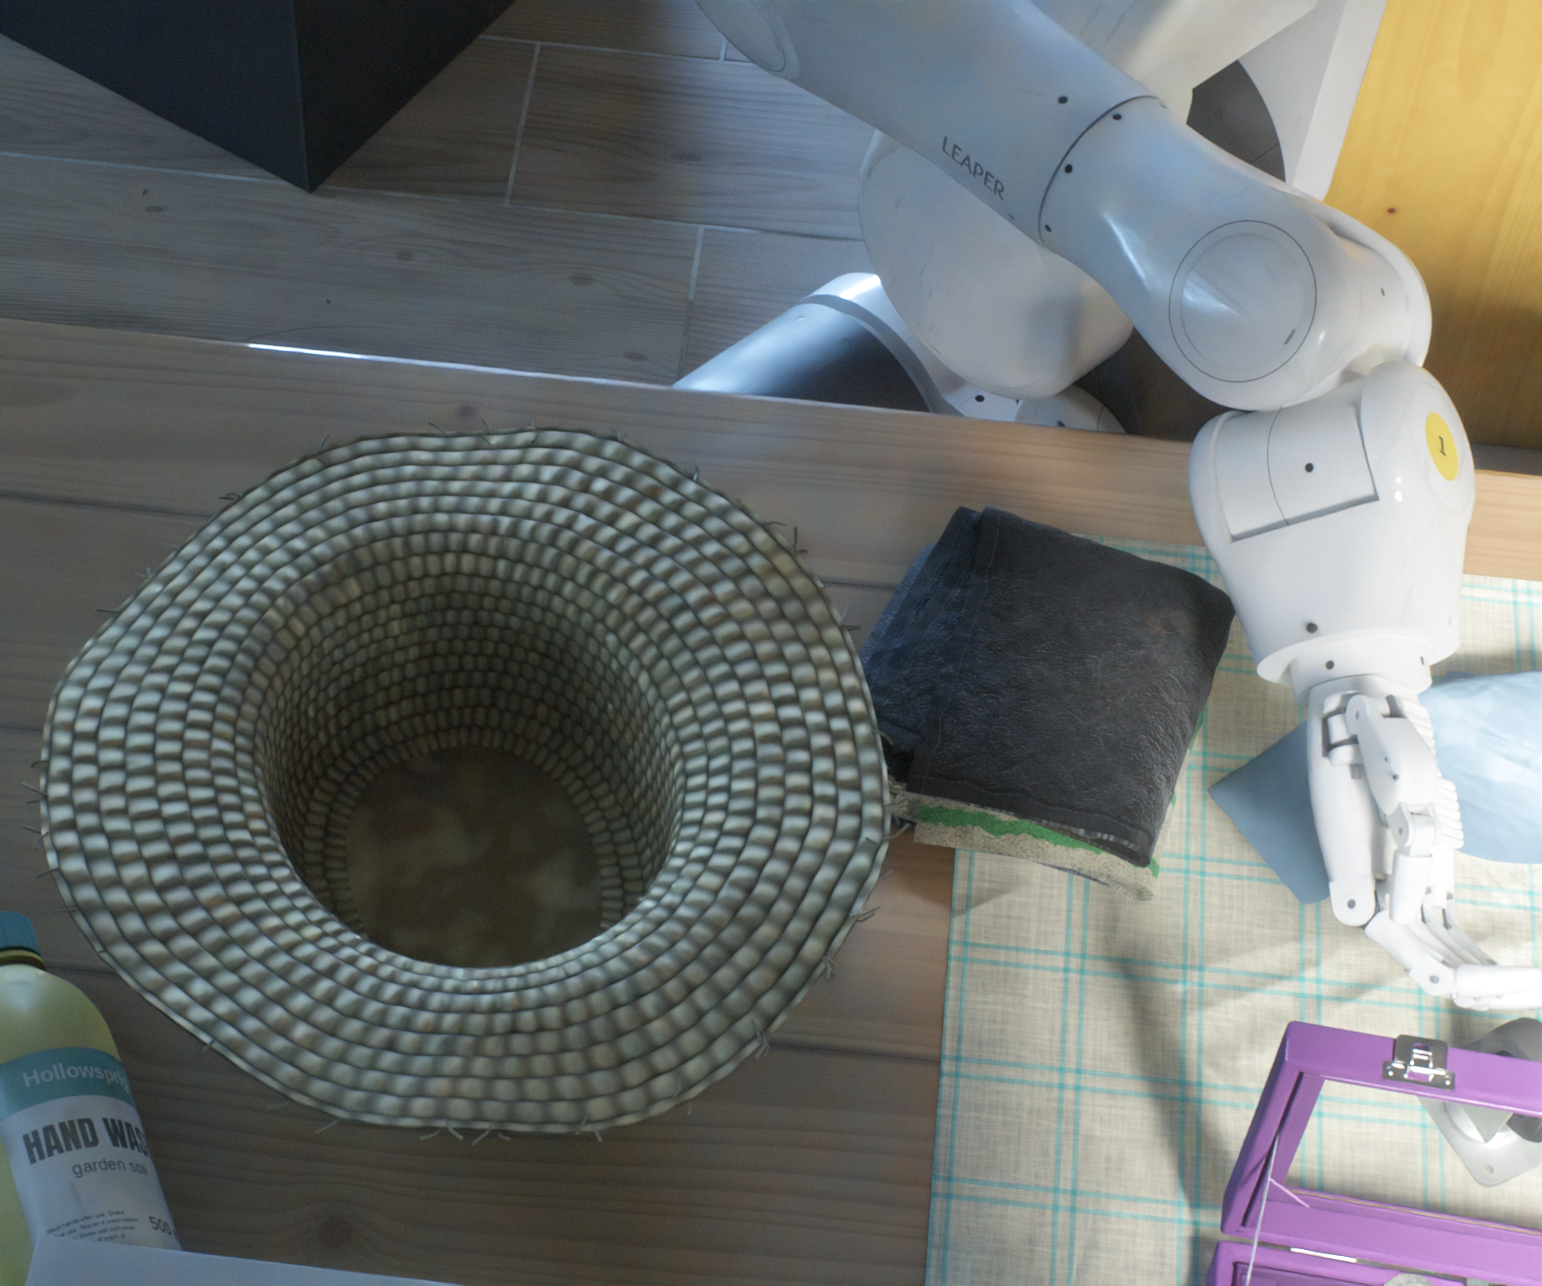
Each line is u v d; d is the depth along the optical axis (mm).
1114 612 1463
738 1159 1345
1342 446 1310
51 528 1523
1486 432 2616
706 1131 1352
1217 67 1544
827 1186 1340
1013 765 1414
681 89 2824
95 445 1554
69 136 2751
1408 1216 1291
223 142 2741
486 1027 1271
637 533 1418
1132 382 1664
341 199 2724
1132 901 1430
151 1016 1371
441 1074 1258
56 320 2626
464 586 1417
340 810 1433
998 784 1409
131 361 1587
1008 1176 1346
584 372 2624
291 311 2646
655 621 1394
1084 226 1379
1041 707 1432
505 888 1414
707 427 1582
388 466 1437
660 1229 1324
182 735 1342
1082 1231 1333
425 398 1583
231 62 2658
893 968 1404
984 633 1455
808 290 2690
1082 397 1695
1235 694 1501
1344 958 1418
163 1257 1070
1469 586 1547
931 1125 1359
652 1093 1269
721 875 1316
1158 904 1430
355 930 1397
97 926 1276
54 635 1486
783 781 1345
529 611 1422
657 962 1293
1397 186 2416
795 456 1574
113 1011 1371
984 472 1574
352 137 2740
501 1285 1306
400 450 1443
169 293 2650
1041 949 1413
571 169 2759
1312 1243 1295
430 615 1427
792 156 2783
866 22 1428
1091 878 1429
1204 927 1424
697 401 1591
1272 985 1408
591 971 1290
